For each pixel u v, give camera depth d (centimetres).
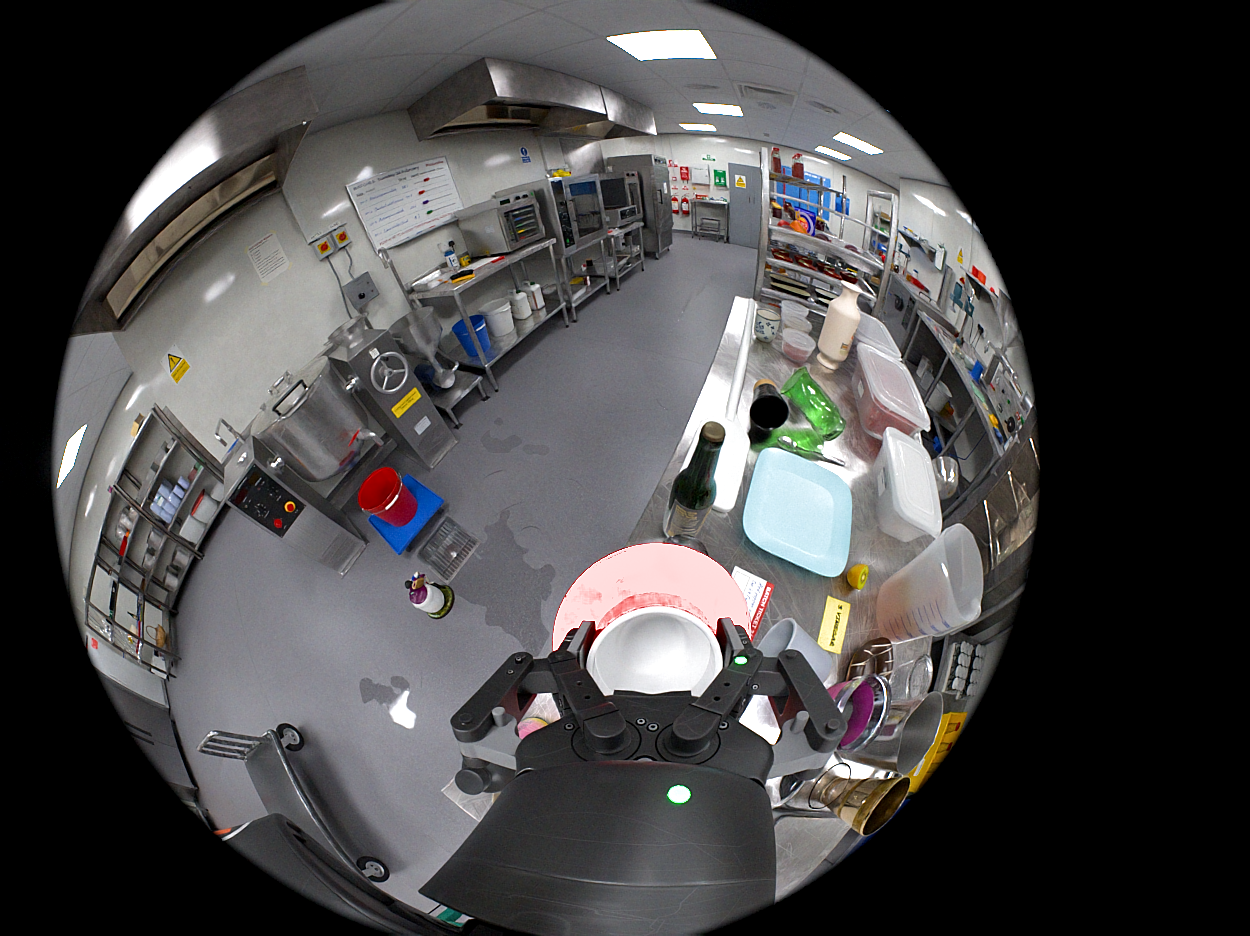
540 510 156.0
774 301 105.4
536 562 138.9
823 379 54.4
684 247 407.3
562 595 126.4
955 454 75.0
